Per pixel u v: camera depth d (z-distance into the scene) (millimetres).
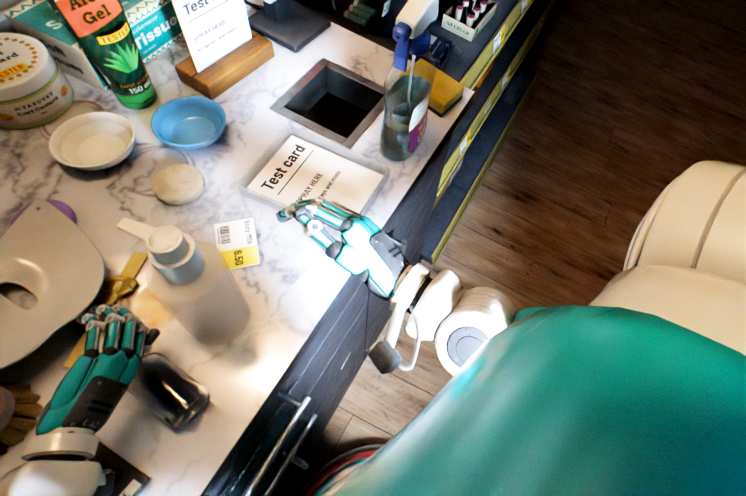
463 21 1062
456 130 1282
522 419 76
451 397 99
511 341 103
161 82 680
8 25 614
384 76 785
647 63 2484
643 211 1930
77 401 373
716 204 147
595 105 2213
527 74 2027
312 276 579
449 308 365
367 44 817
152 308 519
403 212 814
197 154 632
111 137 612
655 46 2585
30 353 473
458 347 360
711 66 2603
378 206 651
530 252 1706
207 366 502
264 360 517
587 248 1771
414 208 897
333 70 767
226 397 491
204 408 481
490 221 1738
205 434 470
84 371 379
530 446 70
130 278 526
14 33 587
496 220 1747
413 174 693
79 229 524
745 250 135
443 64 962
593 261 1746
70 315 464
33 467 335
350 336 899
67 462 351
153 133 634
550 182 1902
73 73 645
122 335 418
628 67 2428
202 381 494
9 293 497
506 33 1125
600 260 1755
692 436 66
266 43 726
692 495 60
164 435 462
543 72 2256
